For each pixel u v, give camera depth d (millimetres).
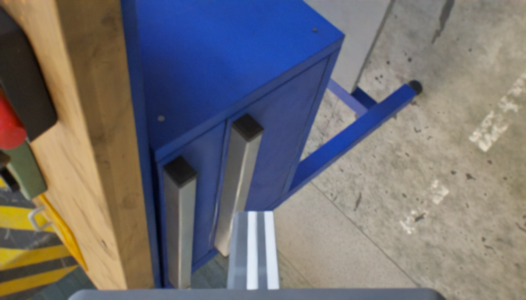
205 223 778
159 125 529
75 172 463
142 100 442
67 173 500
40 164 619
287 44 627
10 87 336
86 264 854
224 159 654
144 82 559
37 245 1888
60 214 747
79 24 278
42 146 530
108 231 498
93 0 273
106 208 447
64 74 310
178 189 547
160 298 123
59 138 434
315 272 2313
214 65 589
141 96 437
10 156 583
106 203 440
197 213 722
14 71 332
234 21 636
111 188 427
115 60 319
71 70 299
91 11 278
